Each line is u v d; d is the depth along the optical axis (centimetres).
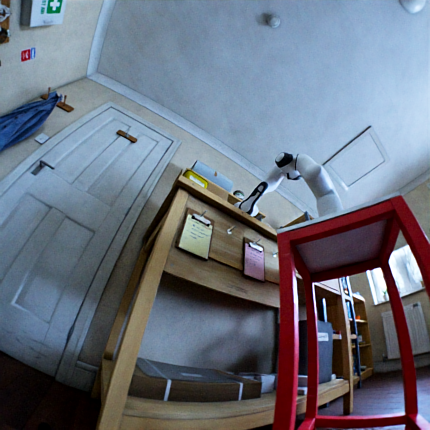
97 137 124.6
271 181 110.6
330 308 159.8
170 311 92.4
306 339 73.5
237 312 114.5
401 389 52.5
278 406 23.2
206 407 34.1
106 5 97.7
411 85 100.9
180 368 59.4
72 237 82.7
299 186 237.5
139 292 39.6
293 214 236.9
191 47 133.8
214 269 55.7
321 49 112.7
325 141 180.6
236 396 43.2
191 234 56.9
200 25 117.2
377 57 98.5
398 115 129.0
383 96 122.4
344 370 64.5
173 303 95.9
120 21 113.9
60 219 82.5
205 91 166.5
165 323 87.1
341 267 64.5
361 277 210.1
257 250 70.0
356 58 107.4
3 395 17.2
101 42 128.7
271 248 77.1
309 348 52.3
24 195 74.5
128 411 23.3
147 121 165.7
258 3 95.7
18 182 74.0
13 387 23.0
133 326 34.5
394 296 43.1
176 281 104.3
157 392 34.3
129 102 169.5
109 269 84.8
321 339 75.9
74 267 76.7
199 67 148.2
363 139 163.9
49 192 84.5
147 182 129.5
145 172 134.4
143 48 136.2
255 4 96.8
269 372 98.6
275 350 111.5
